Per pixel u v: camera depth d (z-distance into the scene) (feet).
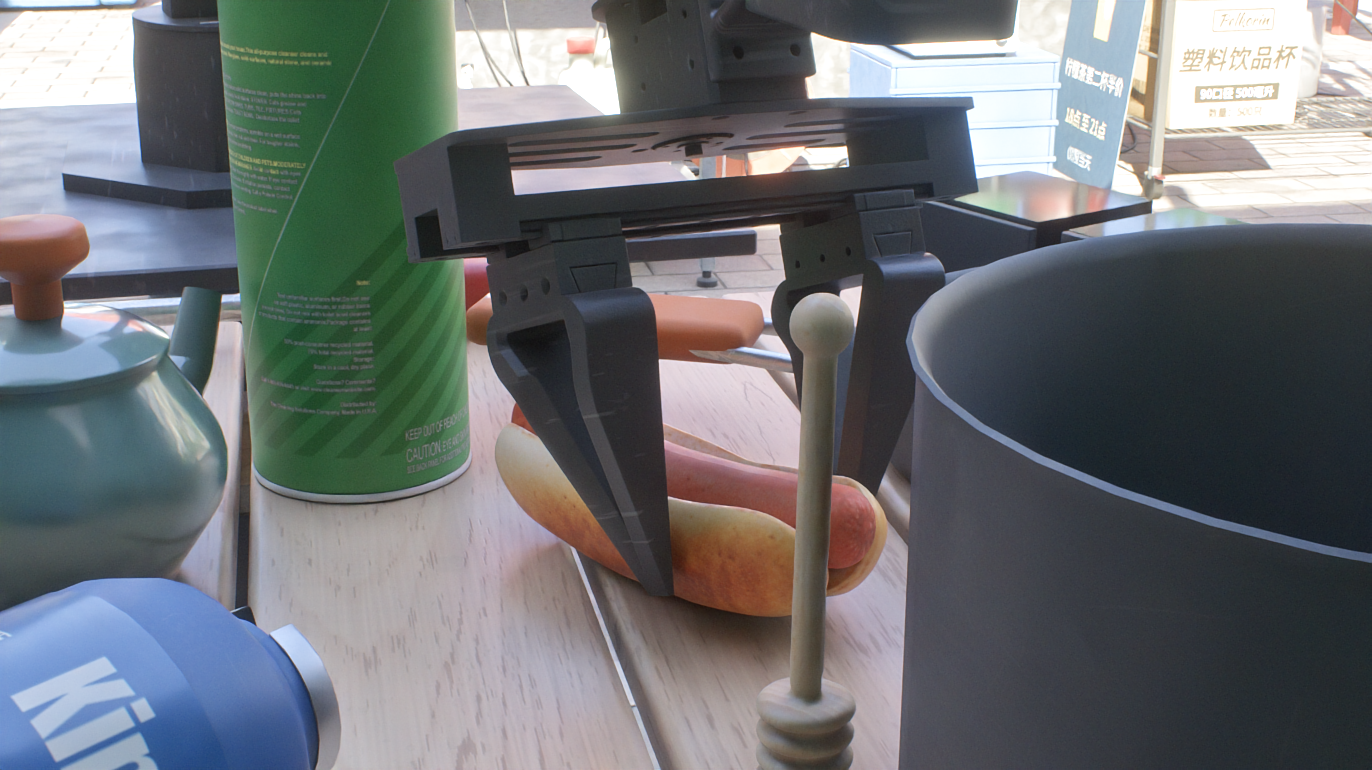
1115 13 13.303
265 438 1.805
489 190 1.395
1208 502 1.390
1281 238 1.333
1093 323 1.304
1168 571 0.847
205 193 3.009
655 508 1.474
